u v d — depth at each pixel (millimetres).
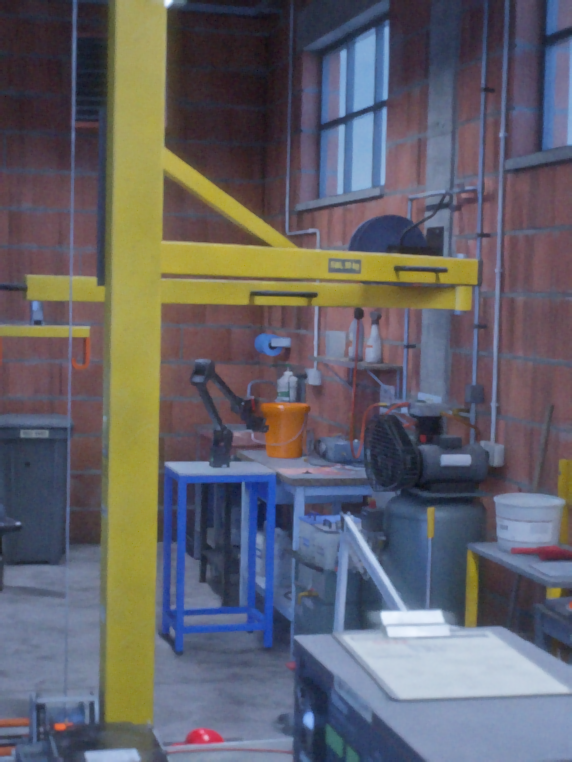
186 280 3358
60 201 9065
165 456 9369
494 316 5675
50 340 9110
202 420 9421
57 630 6966
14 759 2487
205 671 6277
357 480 6454
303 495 6409
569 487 4953
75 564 8647
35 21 8946
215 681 6119
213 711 5680
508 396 5537
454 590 5233
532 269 5334
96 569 8508
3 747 3121
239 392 9477
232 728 5464
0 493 8518
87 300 3262
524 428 5390
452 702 1579
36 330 3223
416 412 5441
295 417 7104
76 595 7772
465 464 5191
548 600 4181
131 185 2686
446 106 6145
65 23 8997
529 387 5349
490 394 5709
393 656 1759
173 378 9350
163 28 2682
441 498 5281
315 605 5799
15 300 9031
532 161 5276
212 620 7256
